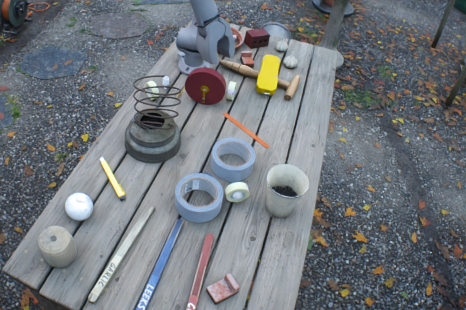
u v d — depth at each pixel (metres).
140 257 0.779
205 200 0.920
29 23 2.942
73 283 0.706
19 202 1.706
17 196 1.723
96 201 0.875
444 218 1.910
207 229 0.857
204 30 1.091
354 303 1.513
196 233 0.845
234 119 1.153
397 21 3.738
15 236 1.558
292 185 0.922
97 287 0.698
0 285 1.365
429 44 3.455
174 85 1.246
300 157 1.065
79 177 0.920
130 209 0.872
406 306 1.503
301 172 0.892
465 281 1.603
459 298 1.529
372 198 1.992
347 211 1.902
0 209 1.647
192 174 0.922
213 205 0.859
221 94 1.157
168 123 1.007
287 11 3.572
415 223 1.875
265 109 1.304
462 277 1.619
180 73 1.310
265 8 3.556
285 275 0.784
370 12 3.811
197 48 1.248
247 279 0.769
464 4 4.182
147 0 3.421
